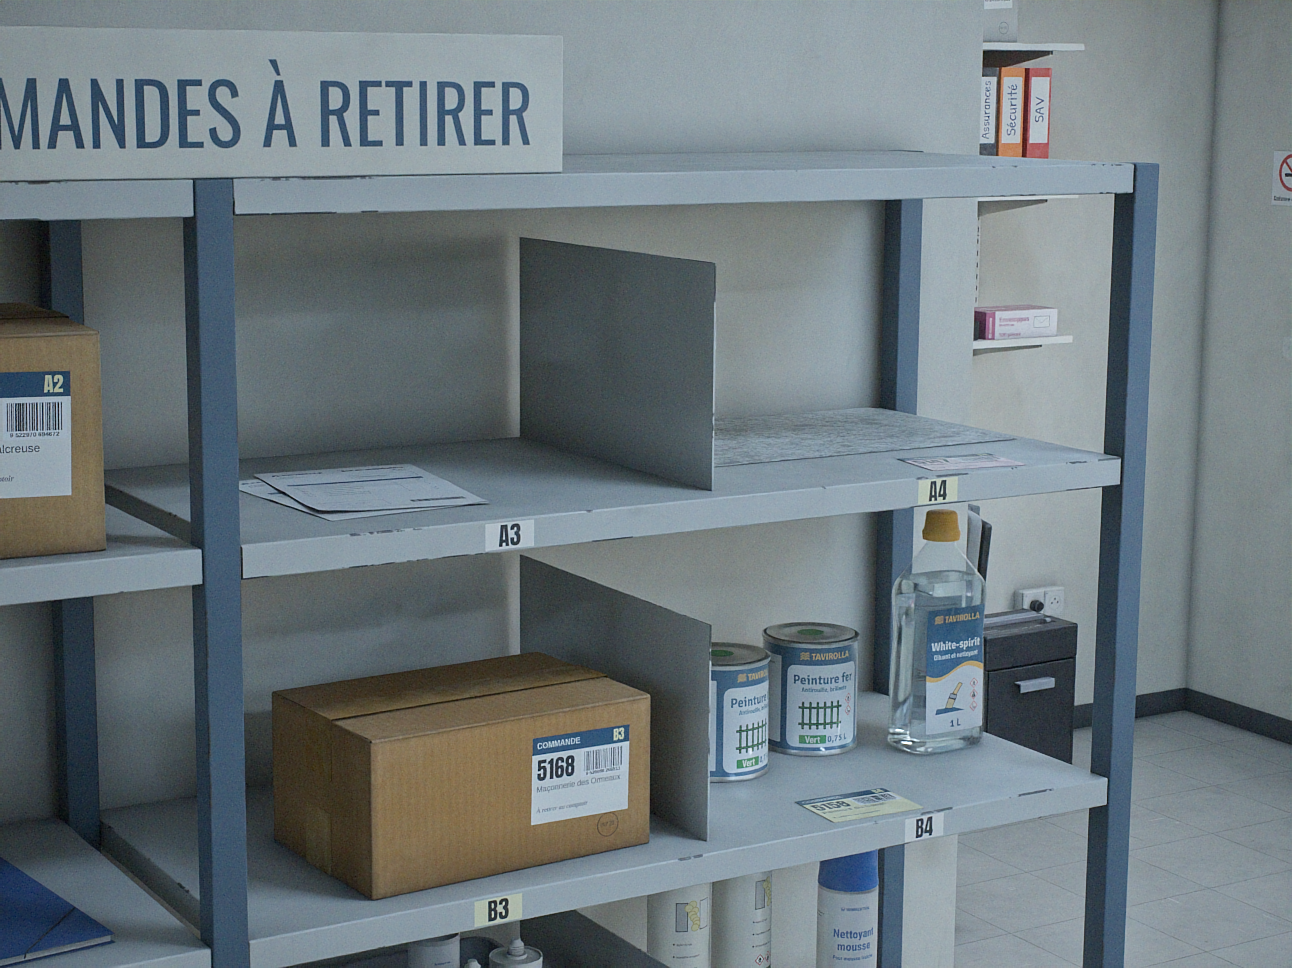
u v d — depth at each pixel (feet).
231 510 5.996
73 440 5.857
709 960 7.984
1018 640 20.972
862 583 8.730
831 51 8.305
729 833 7.118
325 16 7.320
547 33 7.723
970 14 8.592
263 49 5.870
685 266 6.881
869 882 8.098
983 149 19.965
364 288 7.524
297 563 6.119
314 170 5.987
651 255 7.037
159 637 7.346
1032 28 21.319
